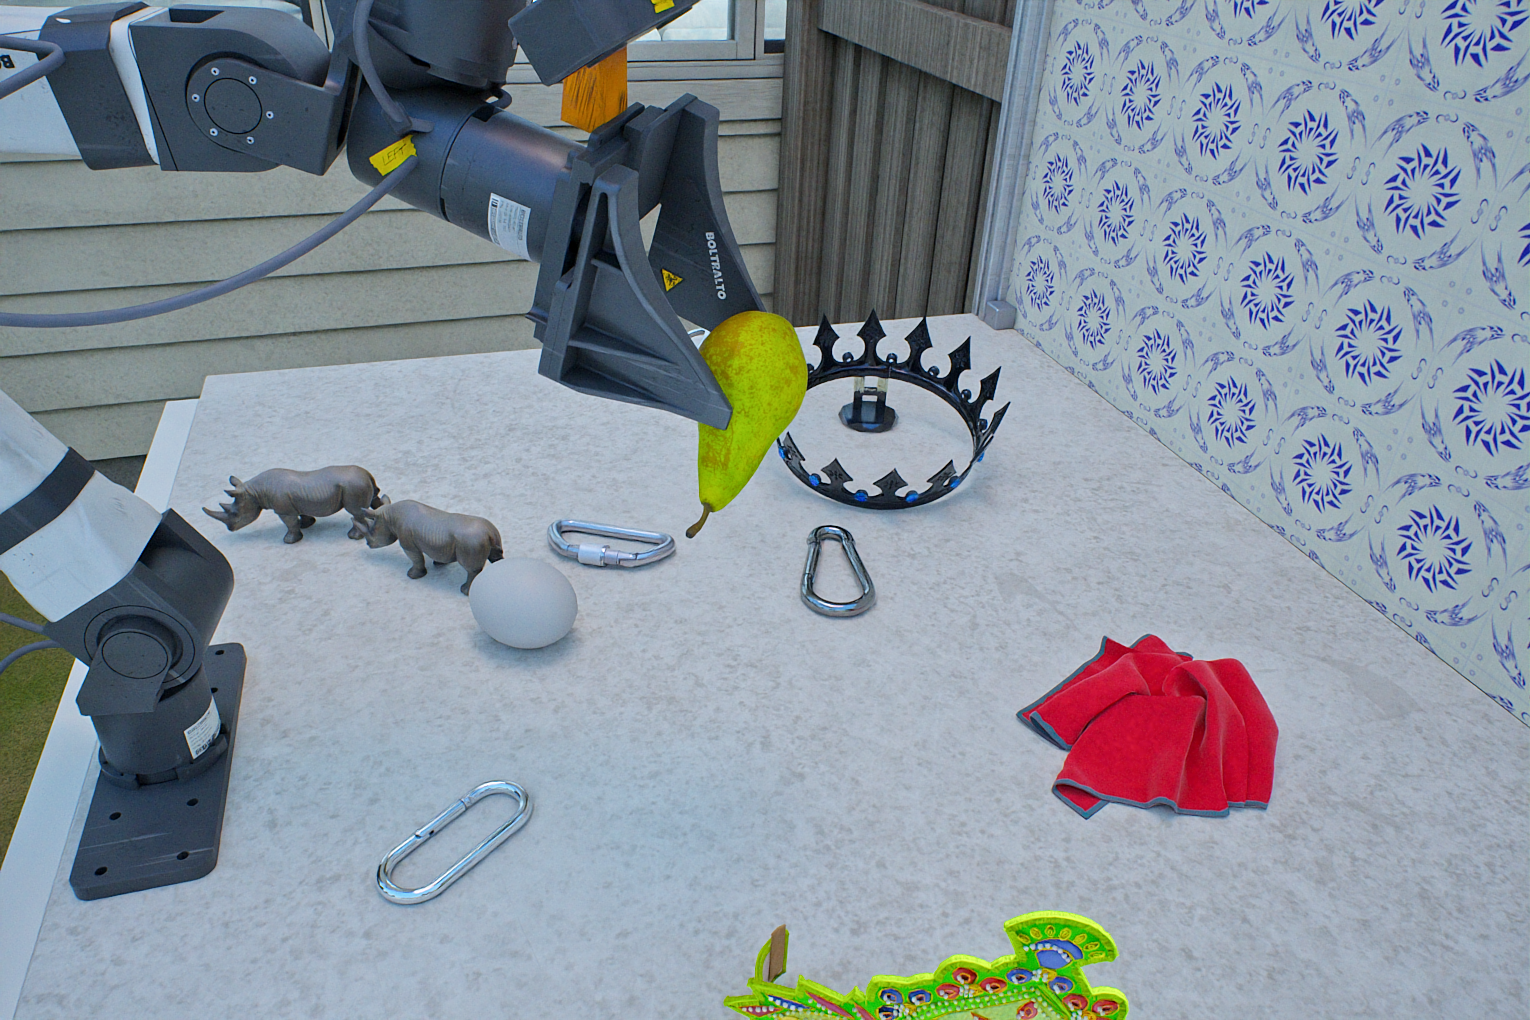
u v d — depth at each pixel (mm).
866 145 2008
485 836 623
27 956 550
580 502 941
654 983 547
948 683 753
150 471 965
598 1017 530
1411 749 714
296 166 461
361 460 989
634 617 804
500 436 1039
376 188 460
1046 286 1245
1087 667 769
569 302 453
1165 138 1018
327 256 2082
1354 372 841
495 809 641
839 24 1955
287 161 459
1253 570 889
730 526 917
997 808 656
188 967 545
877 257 2028
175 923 566
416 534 810
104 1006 525
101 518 562
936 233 1968
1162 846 635
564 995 539
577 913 581
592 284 462
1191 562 895
